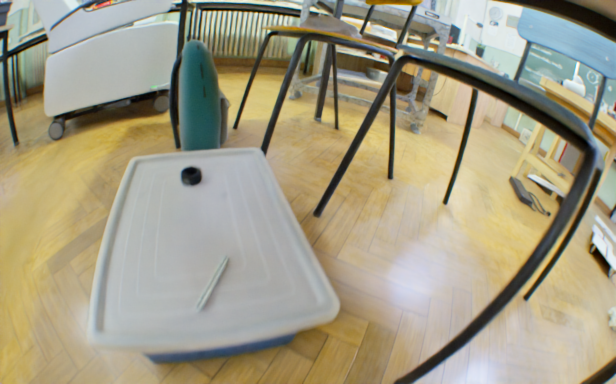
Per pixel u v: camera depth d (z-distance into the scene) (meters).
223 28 2.302
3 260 0.248
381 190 0.829
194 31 1.623
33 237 0.355
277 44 2.625
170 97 0.670
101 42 0.690
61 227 0.422
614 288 0.467
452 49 1.874
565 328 0.369
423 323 0.429
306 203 0.703
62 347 0.214
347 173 0.885
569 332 0.353
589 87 1.501
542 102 0.165
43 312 0.240
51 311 0.254
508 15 2.504
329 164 0.918
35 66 1.398
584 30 0.212
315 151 0.990
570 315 0.405
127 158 0.737
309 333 0.394
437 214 0.767
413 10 0.634
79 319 0.277
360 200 0.759
